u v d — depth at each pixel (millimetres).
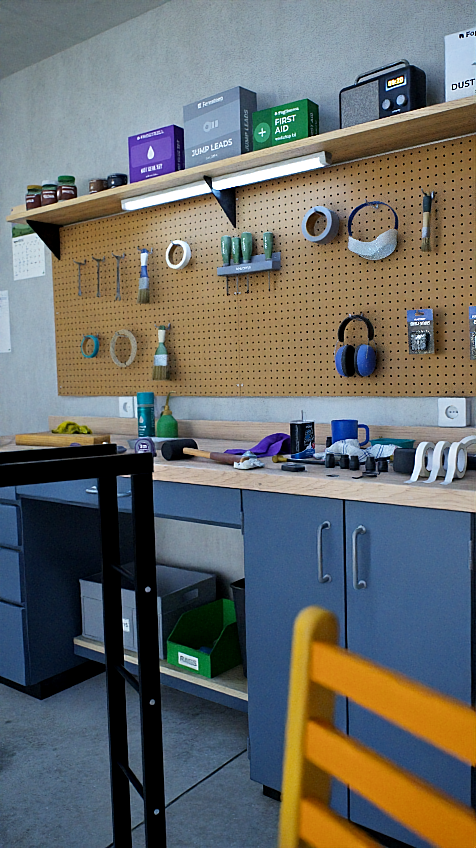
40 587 2545
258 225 2505
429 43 2108
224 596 2764
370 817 1680
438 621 1539
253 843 1756
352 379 2324
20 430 3493
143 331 2891
